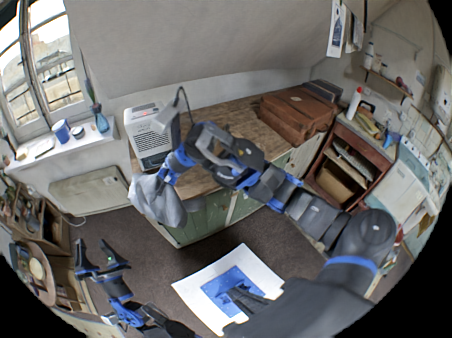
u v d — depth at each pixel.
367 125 0.793
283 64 1.212
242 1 0.453
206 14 0.478
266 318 0.056
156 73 0.736
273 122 0.861
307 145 0.993
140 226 1.077
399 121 0.662
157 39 0.516
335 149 1.201
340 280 0.054
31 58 0.394
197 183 0.594
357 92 0.825
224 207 0.761
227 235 1.058
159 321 0.089
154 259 0.840
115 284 0.133
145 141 0.555
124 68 0.588
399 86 0.526
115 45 0.444
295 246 0.887
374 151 0.687
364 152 0.775
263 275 0.476
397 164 0.504
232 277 0.482
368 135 0.761
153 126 0.243
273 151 0.737
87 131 0.681
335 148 1.126
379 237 0.064
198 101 1.069
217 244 0.992
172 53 0.636
